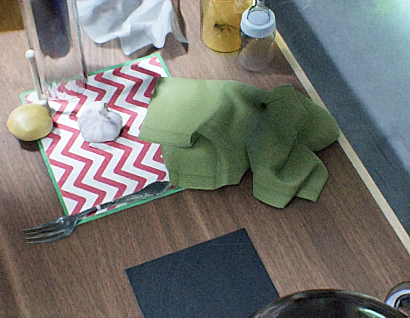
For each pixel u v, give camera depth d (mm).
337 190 1129
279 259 1069
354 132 2400
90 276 1054
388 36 2613
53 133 1177
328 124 1171
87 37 1286
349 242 1083
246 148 1153
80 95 1217
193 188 1123
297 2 2696
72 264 1063
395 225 1098
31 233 1078
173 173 1130
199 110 1198
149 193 1113
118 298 1037
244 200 1119
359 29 2630
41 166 1149
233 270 1056
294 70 1250
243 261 1063
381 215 1107
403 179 2308
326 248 1078
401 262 1067
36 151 1164
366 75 2522
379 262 1067
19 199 1119
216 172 1135
